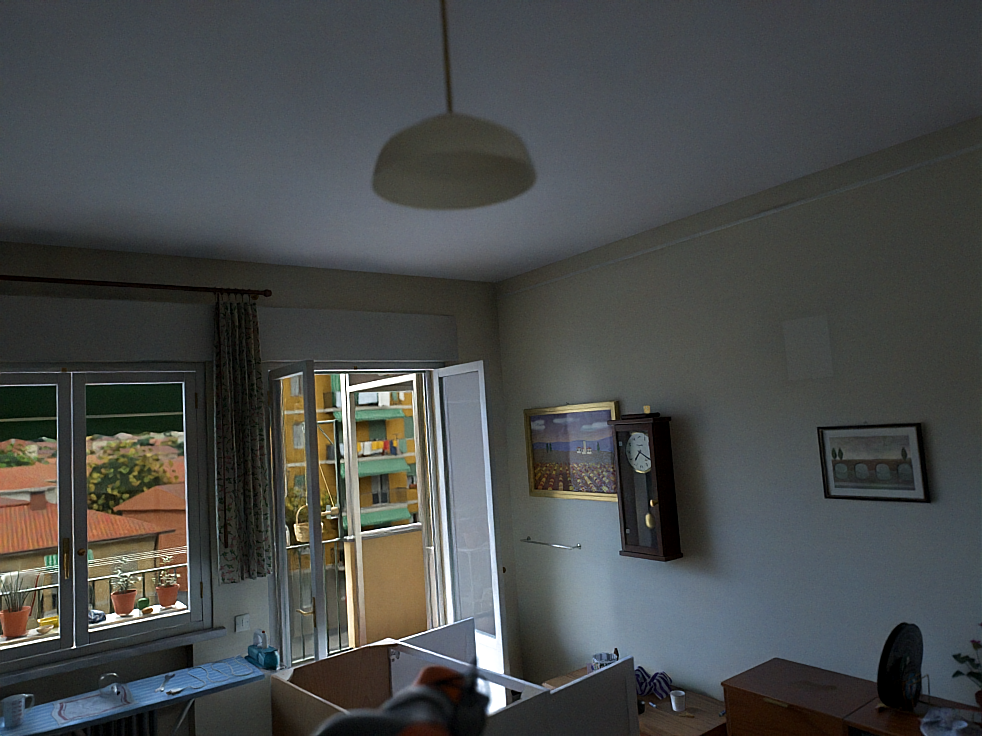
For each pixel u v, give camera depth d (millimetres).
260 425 3609
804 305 2985
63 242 3211
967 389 2490
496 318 4749
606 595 3932
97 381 3299
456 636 3608
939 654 2562
